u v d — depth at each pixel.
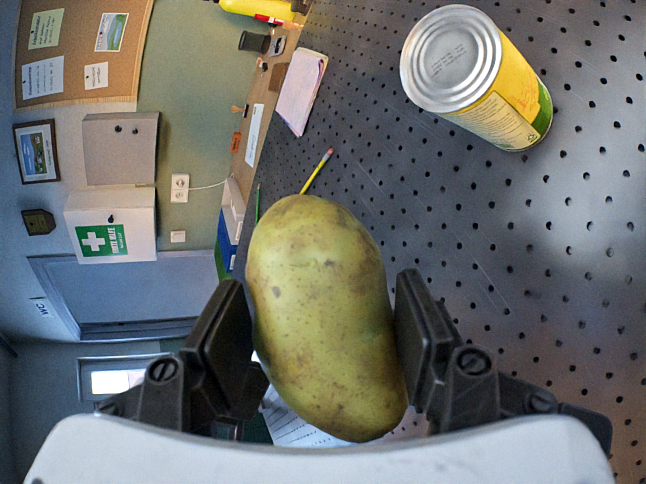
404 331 0.087
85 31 0.507
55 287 1.302
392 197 0.319
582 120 0.124
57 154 0.778
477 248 0.223
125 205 1.003
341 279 0.093
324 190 0.440
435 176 0.259
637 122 0.081
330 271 0.093
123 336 1.893
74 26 0.464
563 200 0.150
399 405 0.088
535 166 0.168
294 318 0.088
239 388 0.086
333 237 0.097
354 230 0.104
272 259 0.095
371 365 0.087
